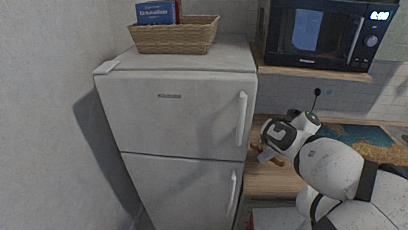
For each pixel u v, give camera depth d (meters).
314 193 0.516
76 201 0.866
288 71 0.751
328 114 1.298
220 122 0.676
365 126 1.210
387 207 0.219
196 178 0.878
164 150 0.789
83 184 0.928
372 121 1.256
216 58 0.699
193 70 0.641
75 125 0.870
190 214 1.103
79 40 0.843
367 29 0.620
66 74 0.786
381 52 0.706
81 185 0.911
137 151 0.814
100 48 1.022
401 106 1.180
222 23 1.040
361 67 0.707
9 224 0.552
